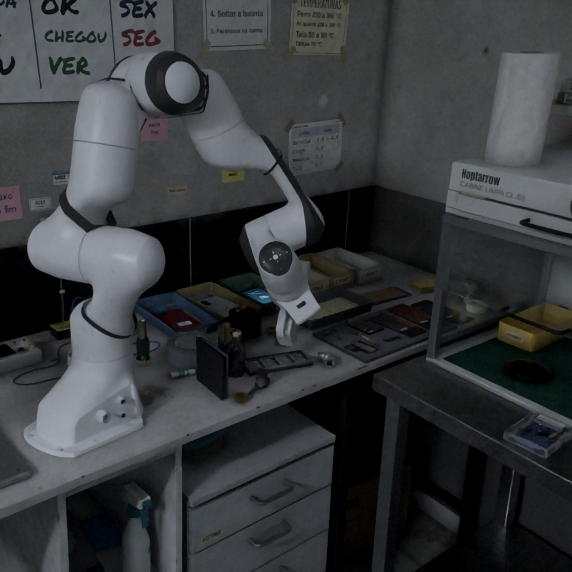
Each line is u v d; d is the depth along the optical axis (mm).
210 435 1621
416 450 2502
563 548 2133
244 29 1895
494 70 1971
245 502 1601
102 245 1268
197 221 1979
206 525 1545
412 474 2451
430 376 1636
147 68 1255
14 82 1578
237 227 2071
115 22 1673
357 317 1934
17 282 1716
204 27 1821
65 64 1632
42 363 1640
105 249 1265
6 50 1551
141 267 1259
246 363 1636
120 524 1739
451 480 2407
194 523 1520
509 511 2144
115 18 1671
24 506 1215
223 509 1563
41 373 1598
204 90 1303
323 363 1681
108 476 1357
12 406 1472
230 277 2098
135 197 1844
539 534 2185
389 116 2280
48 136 1662
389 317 1917
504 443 1401
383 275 2242
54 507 1319
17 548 1554
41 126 1646
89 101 1254
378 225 2413
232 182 2020
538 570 2012
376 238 2432
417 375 1638
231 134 1392
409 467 2324
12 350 1621
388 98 2269
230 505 1573
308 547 1801
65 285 1793
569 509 2087
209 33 1835
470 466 2229
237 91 1939
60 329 1744
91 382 1354
